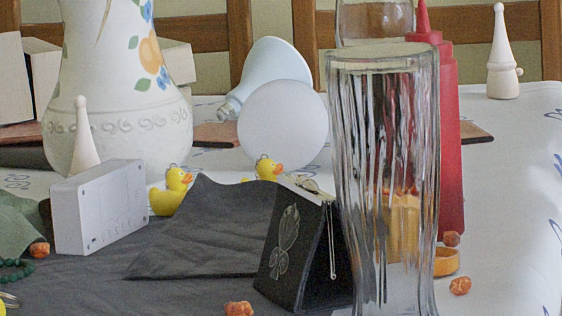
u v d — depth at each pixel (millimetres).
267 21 3437
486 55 3308
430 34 1394
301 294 1229
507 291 1250
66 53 1641
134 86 1622
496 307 1217
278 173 1593
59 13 3582
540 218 1465
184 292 1320
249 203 1572
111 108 1611
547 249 1392
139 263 1384
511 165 1663
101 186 1470
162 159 1632
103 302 1307
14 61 1956
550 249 1402
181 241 1463
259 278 1306
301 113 1727
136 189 1527
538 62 3278
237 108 2042
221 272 1355
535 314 1214
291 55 2060
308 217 1243
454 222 1420
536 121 1904
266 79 2055
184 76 2031
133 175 1521
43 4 3589
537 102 2003
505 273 1294
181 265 1384
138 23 1630
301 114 1726
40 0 3590
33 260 1449
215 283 1340
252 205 1568
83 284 1363
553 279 1349
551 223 1474
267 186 1583
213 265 1378
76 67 1628
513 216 1467
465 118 1963
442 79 1392
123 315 1269
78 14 1619
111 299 1314
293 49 2064
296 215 1266
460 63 3328
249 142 1740
